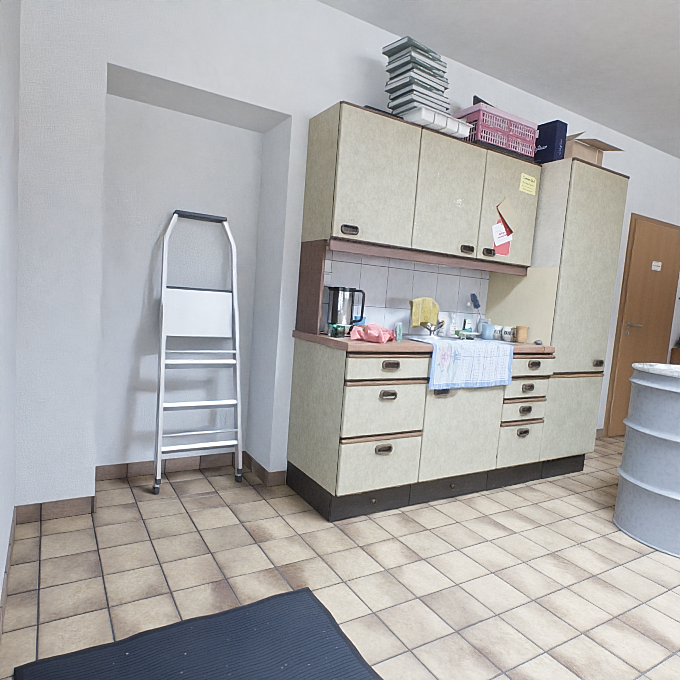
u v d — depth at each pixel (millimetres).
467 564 2095
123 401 2682
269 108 2501
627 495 2520
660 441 2350
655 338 4709
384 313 3026
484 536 2363
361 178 2430
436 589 1894
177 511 2376
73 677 1339
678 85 3178
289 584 1855
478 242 2903
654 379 2391
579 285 3085
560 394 3120
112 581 1787
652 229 4447
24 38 1950
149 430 2773
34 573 1799
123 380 2669
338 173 2361
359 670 1444
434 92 2547
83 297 2168
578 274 3066
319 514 2462
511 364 2800
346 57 2691
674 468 2302
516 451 2959
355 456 2334
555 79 3225
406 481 2524
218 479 2811
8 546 1811
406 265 3070
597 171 3039
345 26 2666
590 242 3090
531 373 2905
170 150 2651
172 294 2645
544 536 2412
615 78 3149
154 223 2654
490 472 2948
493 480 2971
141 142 2573
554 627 1720
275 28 2468
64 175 2076
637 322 4506
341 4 2580
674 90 3250
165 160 2644
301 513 2458
